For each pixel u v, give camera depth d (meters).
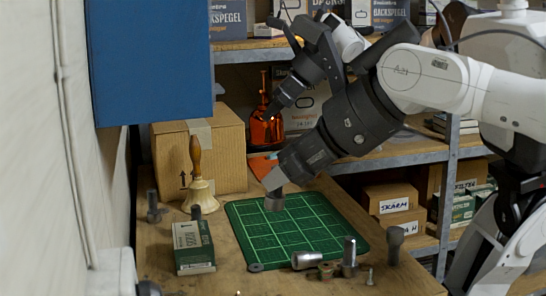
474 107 0.525
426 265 2.086
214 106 1.238
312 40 0.616
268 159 1.321
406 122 1.914
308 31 0.615
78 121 0.470
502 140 0.914
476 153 1.662
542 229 0.941
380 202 1.717
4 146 0.220
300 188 1.136
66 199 0.369
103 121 0.591
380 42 0.609
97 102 0.582
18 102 0.252
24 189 0.250
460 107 0.523
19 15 0.258
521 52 0.789
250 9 1.770
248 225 0.954
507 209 0.997
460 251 1.077
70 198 0.387
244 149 1.094
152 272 0.790
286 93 1.155
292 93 1.162
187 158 1.057
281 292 0.737
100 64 0.571
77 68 0.484
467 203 1.798
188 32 0.590
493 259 0.969
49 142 0.328
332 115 0.616
